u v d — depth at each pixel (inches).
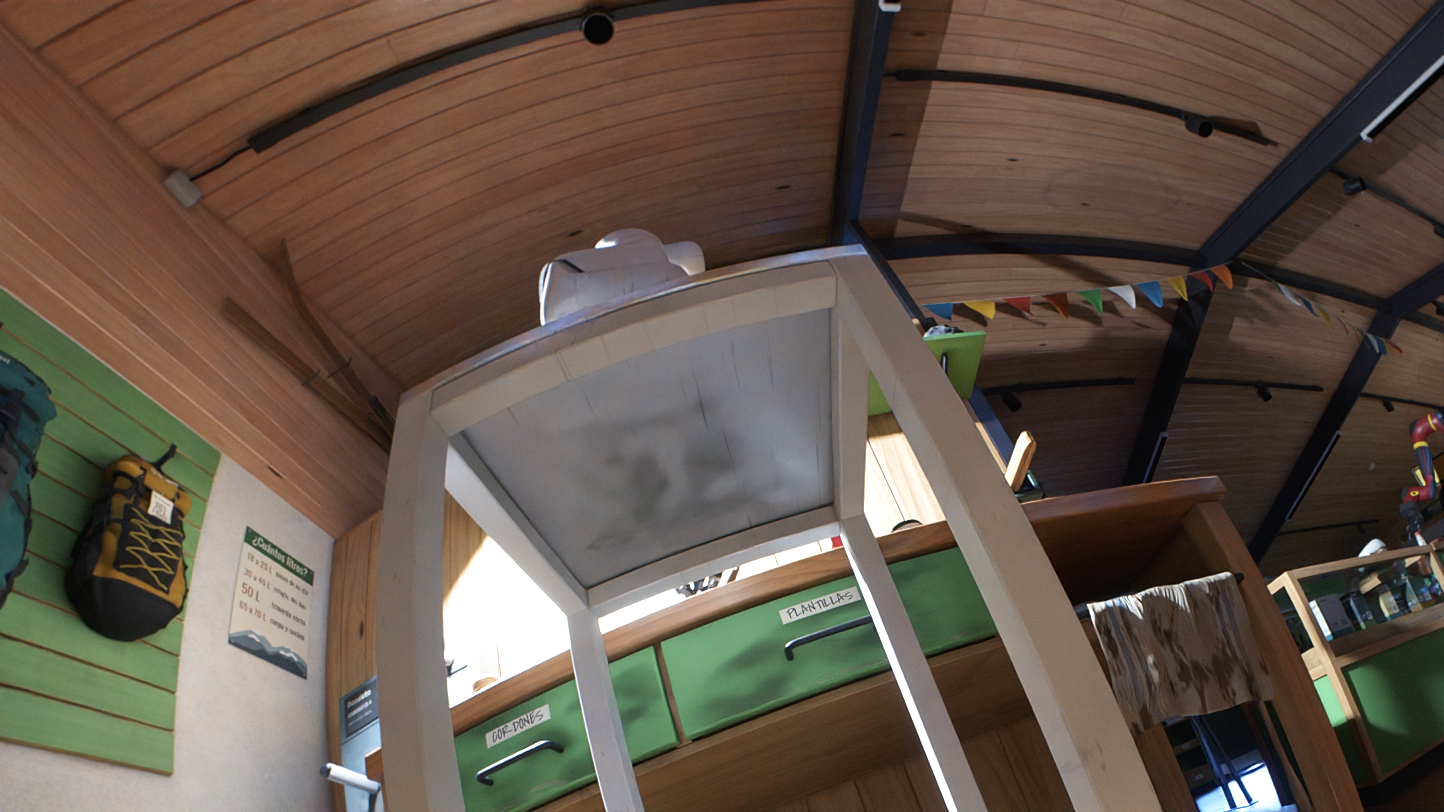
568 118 30.16
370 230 28.07
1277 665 32.97
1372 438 184.34
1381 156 53.77
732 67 32.46
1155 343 121.60
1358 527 247.31
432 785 7.60
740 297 10.16
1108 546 36.63
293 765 34.74
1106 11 31.34
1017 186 69.49
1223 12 29.57
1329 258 94.64
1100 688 9.78
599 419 12.60
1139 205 77.55
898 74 39.73
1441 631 74.05
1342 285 107.56
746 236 66.34
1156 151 61.08
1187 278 102.63
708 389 13.60
